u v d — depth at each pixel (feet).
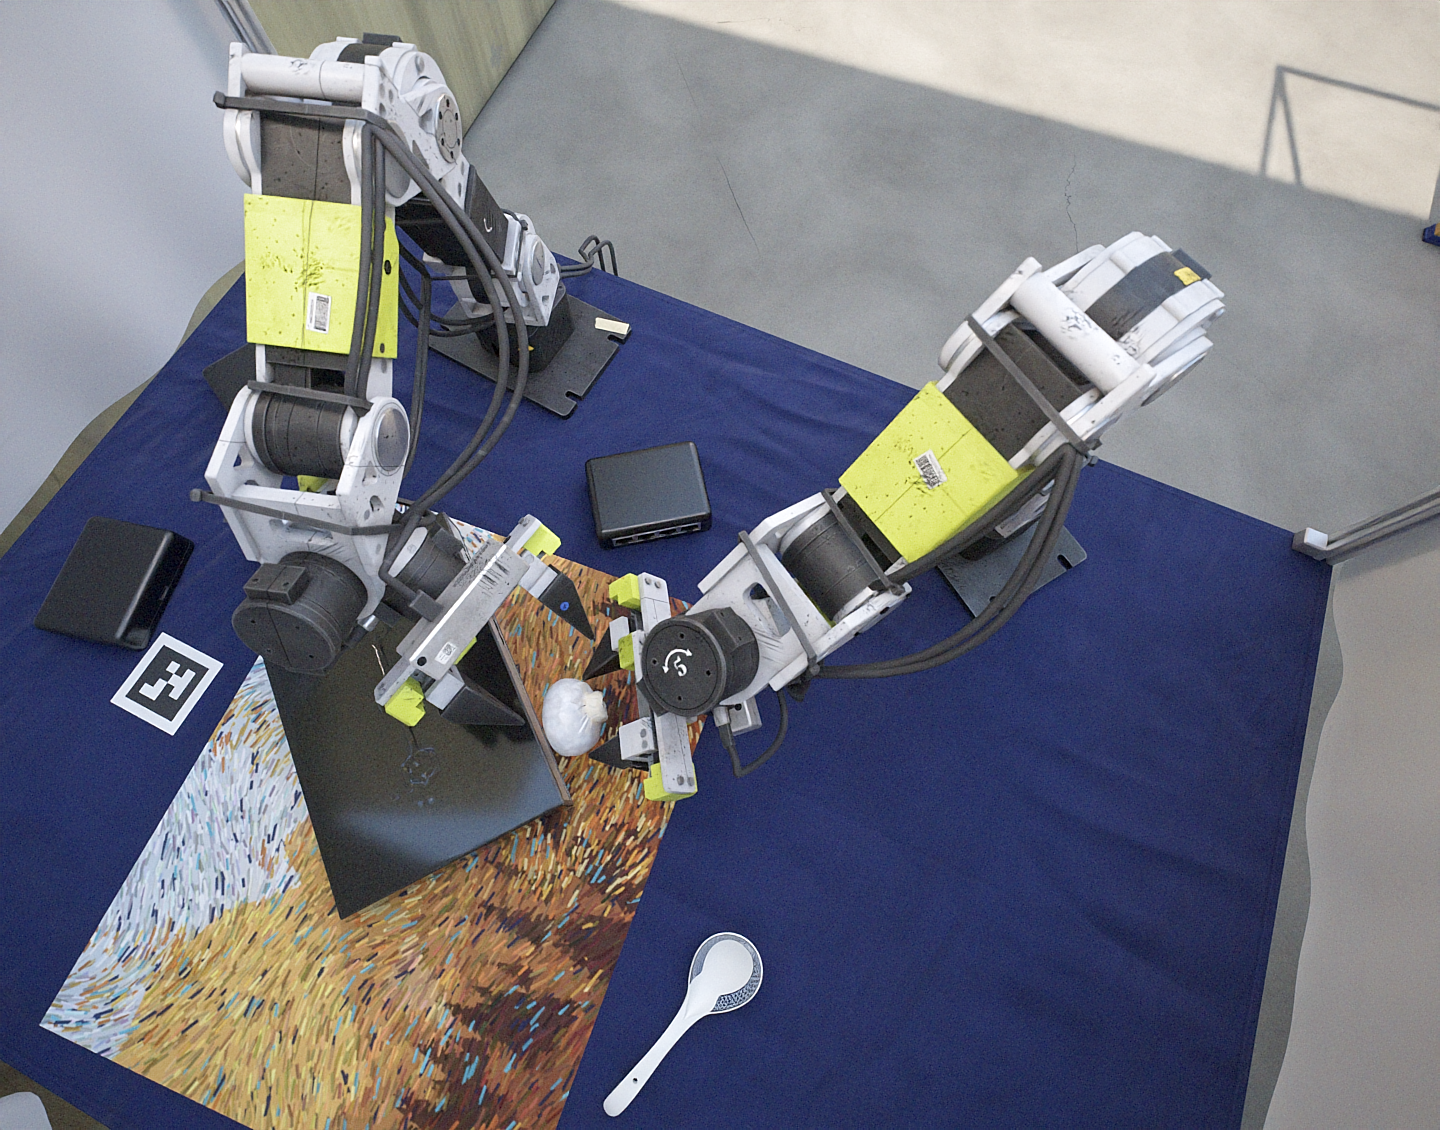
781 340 2.519
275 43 4.478
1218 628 2.165
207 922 1.889
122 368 2.373
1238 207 6.276
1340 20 7.105
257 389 1.298
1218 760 2.033
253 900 1.907
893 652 2.139
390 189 1.262
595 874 1.929
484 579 1.463
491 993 1.834
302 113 1.179
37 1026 1.810
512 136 6.548
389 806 1.847
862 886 1.921
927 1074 1.776
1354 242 6.145
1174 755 2.038
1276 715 2.077
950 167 6.429
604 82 6.787
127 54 2.031
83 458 4.232
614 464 2.226
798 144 6.521
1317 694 4.820
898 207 6.269
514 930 1.883
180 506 2.299
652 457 2.234
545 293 2.212
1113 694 2.097
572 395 2.435
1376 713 1.908
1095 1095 1.761
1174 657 2.135
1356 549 2.130
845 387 2.454
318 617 1.311
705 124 6.604
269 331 1.289
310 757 1.888
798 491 2.319
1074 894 1.915
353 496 1.272
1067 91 6.759
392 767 1.879
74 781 2.011
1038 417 1.126
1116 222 6.215
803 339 5.793
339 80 1.193
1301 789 4.612
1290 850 4.487
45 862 1.940
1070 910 1.901
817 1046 1.796
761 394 2.444
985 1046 1.796
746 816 1.981
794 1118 1.745
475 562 1.497
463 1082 1.769
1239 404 5.592
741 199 6.296
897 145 6.519
